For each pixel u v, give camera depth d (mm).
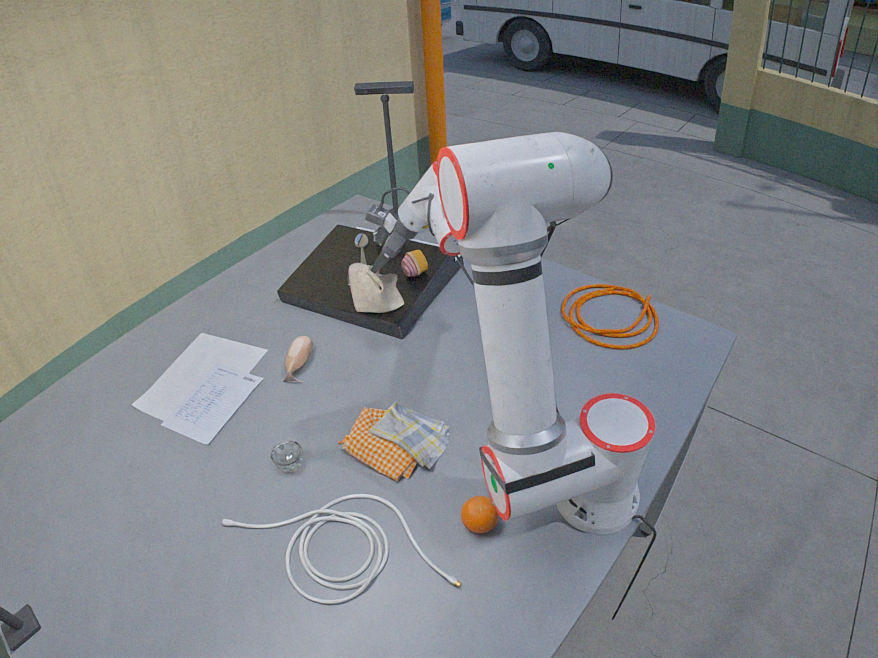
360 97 1952
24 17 953
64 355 1363
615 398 863
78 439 1102
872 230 3412
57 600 802
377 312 1317
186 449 1083
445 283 1467
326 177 1974
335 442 1091
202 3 1307
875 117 3422
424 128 2315
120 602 812
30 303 1228
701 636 1529
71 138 1171
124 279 1457
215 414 1155
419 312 1364
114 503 974
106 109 1220
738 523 1833
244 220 1748
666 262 3127
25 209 1134
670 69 5265
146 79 1278
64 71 1082
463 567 877
